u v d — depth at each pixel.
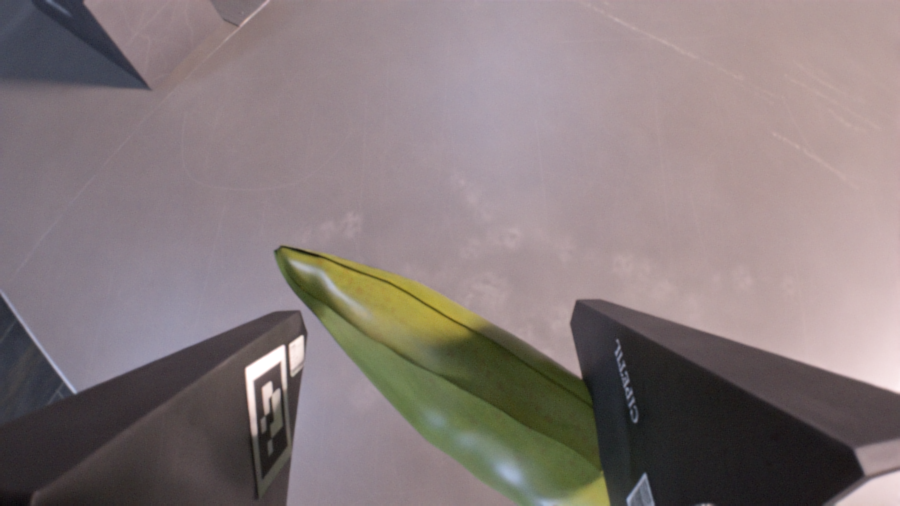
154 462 0.054
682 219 0.338
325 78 0.399
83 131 0.400
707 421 0.066
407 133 0.374
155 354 0.323
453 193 0.354
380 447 0.296
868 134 0.357
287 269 0.131
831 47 0.392
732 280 0.321
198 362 0.078
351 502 0.284
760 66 0.384
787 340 0.303
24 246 0.361
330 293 0.126
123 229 0.360
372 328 0.122
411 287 0.128
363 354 0.123
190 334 0.327
